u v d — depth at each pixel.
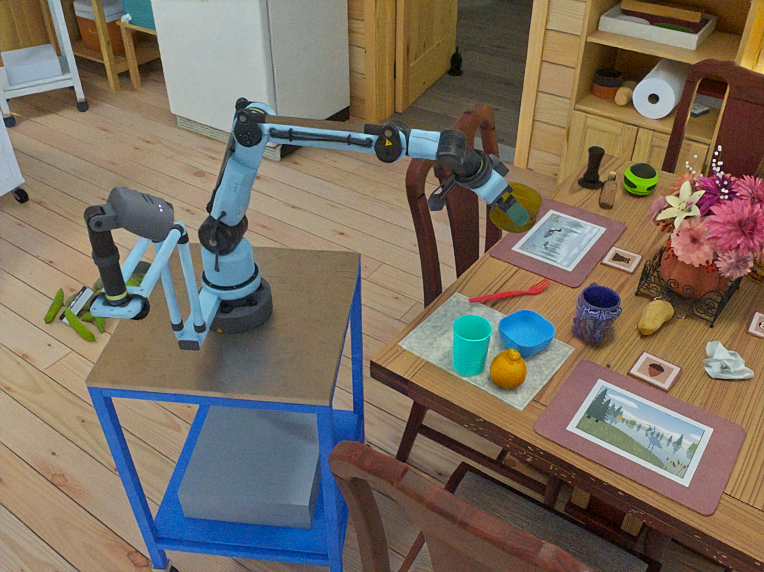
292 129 1.218
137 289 0.982
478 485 1.545
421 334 1.486
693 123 2.648
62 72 4.102
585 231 1.789
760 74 1.978
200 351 1.443
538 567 0.801
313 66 3.601
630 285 1.623
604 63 2.912
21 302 2.775
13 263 2.981
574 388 1.362
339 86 3.844
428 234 1.617
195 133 3.943
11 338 2.609
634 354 1.443
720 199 1.415
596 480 1.209
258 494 1.697
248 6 3.173
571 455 1.242
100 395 1.397
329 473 1.474
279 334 1.484
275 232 3.161
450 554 0.997
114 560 1.904
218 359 1.425
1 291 2.831
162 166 3.645
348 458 0.925
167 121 4.068
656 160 2.693
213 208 1.371
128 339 1.471
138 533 1.971
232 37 3.331
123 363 1.415
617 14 2.777
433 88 4.423
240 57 3.369
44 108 4.230
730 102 2.055
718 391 1.360
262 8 3.158
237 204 1.340
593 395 1.347
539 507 1.505
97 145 3.837
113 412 1.452
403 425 2.285
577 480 1.239
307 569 1.888
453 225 1.738
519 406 1.327
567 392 1.353
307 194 3.419
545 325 1.456
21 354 2.541
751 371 1.378
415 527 1.990
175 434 2.254
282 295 1.586
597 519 1.889
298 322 1.514
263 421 1.878
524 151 3.562
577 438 1.265
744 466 1.219
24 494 2.068
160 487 2.094
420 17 4.023
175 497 1.808
